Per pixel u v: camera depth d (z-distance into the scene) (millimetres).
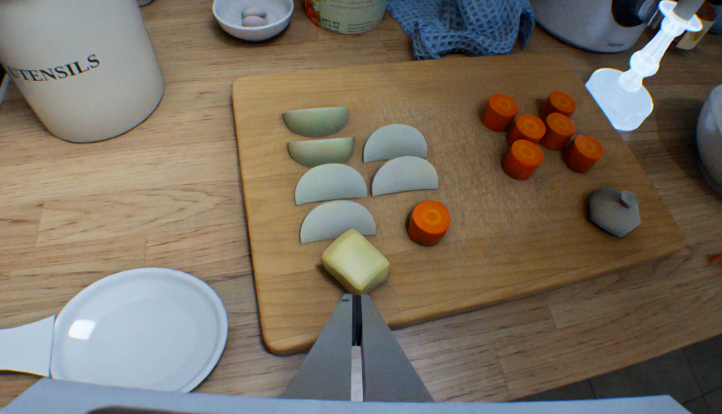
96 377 243
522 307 310
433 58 423
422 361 281
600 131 389
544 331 302
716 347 1281
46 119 314
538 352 293
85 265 286
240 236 313
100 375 245
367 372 130
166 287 276
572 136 380
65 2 239
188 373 250
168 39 417
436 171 339
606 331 307
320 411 75
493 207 327
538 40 491
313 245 292
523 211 329
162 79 372
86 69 282
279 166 323
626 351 300
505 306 309
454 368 281
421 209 293
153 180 329
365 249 267
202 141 354
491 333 297
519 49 476
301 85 372
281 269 280
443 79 398
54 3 235
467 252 304
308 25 452
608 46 473
